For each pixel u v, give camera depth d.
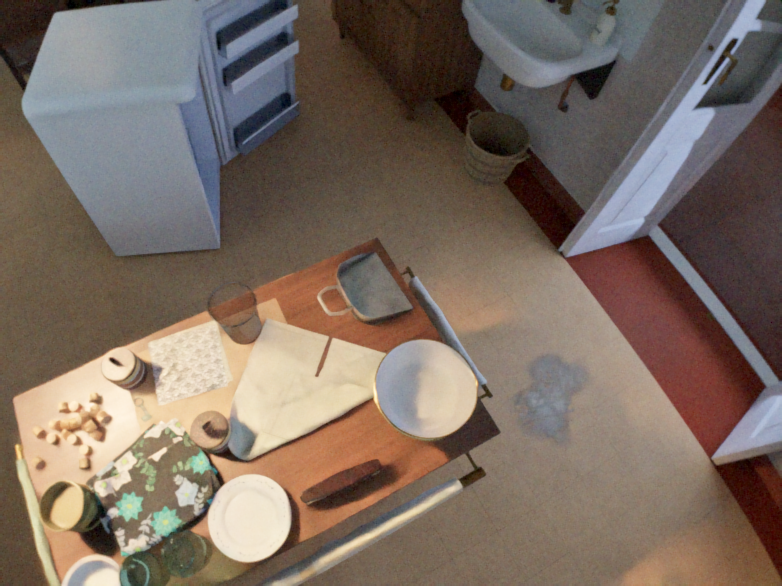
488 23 1.611
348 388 1.108
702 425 1.862
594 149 1.947
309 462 1.050
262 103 2.265
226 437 0.997
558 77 1.567
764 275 2.174
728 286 2.140
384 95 2.587
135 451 1.025
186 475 1.001
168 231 1.967
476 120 2.207
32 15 1.889
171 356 1.135
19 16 1.859
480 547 1.674
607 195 1.769
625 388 1.925
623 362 1.972
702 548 1.664
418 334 1.180
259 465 1.045
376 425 1.086
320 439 1.071
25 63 2.077
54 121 1.362
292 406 1.091
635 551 1.665
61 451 1.045
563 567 1.645
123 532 0.942
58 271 2.102
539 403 1.893
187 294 2.064
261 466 1.044
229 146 2.261
